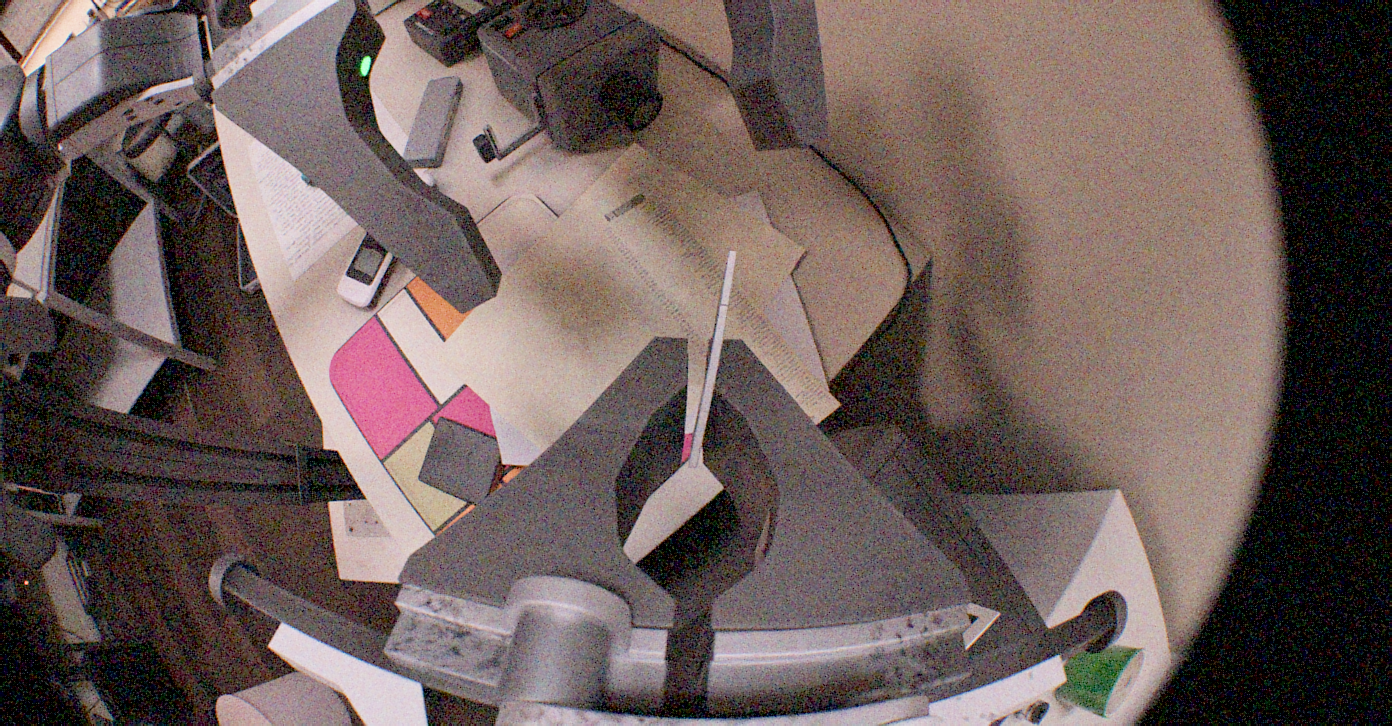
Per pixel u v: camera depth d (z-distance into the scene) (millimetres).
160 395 1247
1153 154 147
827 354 408
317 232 487
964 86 278
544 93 414
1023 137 256
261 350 1280
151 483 204
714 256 444
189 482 245
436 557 64
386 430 407
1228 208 90
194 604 974
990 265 366
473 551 66
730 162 480
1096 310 261
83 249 1235
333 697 880
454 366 415
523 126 512
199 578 1013
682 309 428
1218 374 127
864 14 313
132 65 142
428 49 553
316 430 1187
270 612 55
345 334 444
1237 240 87
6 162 79
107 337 1098
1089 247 244
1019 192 289
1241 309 93
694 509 373
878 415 766
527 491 78
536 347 424
